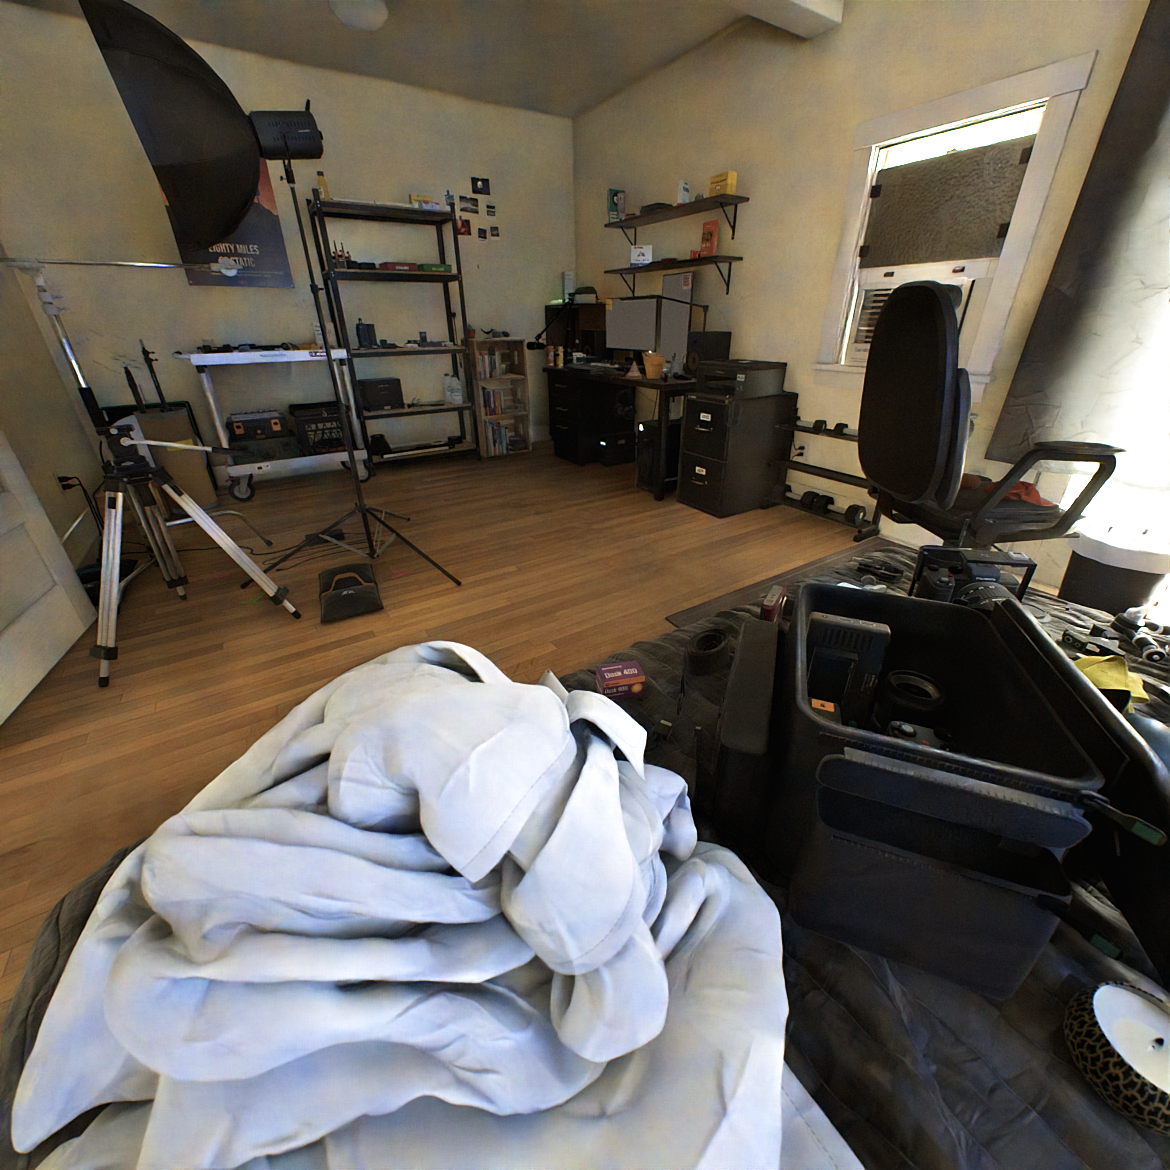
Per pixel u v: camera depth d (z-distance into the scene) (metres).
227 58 2.970
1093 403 1.904
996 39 1.937
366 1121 0.241
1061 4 1.777
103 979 0.311
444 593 2.242
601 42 2.944
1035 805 0.320
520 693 0.352
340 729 0.333
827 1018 0.373
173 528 2.985
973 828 0.361
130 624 2.034
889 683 0.585
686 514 3.115
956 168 2.157
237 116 1.635
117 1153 0.290
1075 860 0.491
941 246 2.271
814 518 3.034
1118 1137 0.321
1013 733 0.444
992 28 1.938
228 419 3.383
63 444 2.819
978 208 2.130
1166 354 1.744
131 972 0.241
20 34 2.559
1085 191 1.794
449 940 0.288
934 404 1.438
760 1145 0.229
